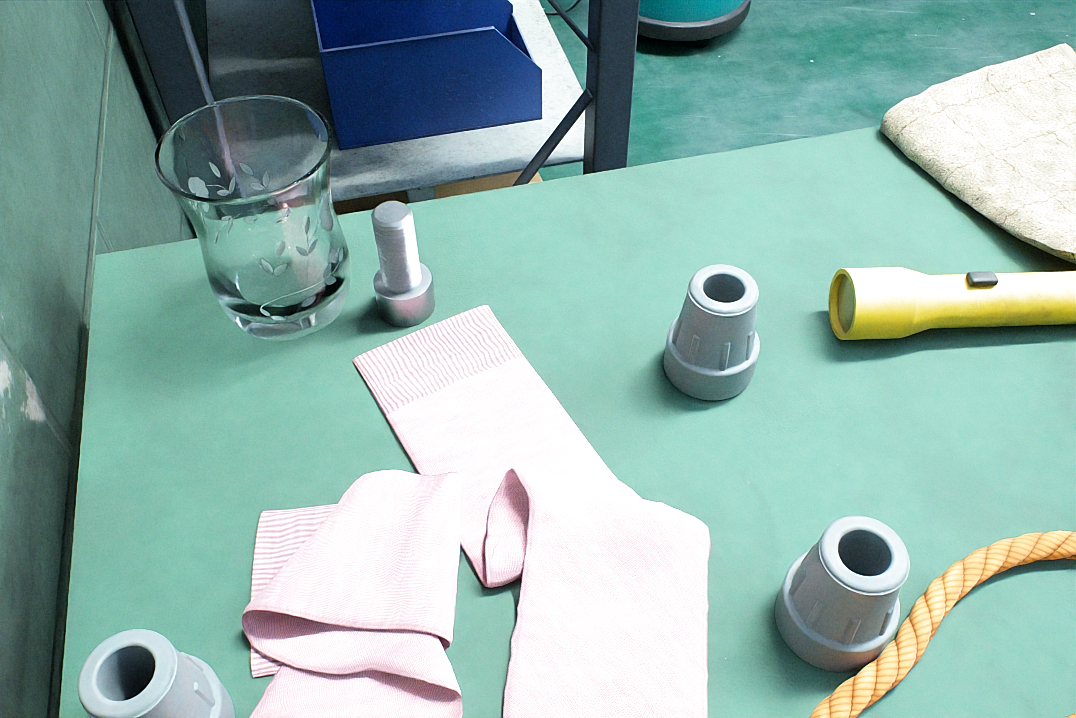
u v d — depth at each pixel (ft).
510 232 1.770
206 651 1.242
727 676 1.215
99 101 2.293
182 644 1.248
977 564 1.268
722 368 1.452
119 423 1.486
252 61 3.938
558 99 3.745
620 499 1.325
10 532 1.333
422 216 1.801
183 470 1.427
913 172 1.876
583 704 1.181
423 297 1.584
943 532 1.349
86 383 1.539
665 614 1.258
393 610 1.228
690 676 1.204
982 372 1.541
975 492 1.392
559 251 1.735
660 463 1.429
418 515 1.324
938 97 1.924
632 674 1.204
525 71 3.480
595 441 1.457
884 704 1.190
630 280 1.685
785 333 1.599
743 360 1.464
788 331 1.602
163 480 1.416
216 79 3.853
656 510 1.317
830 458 1.433
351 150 3.541
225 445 1.457
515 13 4.172
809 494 1.392
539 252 1.734
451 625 1.230
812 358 1.563
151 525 1.366
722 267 1.436
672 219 1.790
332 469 1.427
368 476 1.350
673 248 1.738
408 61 3.333
